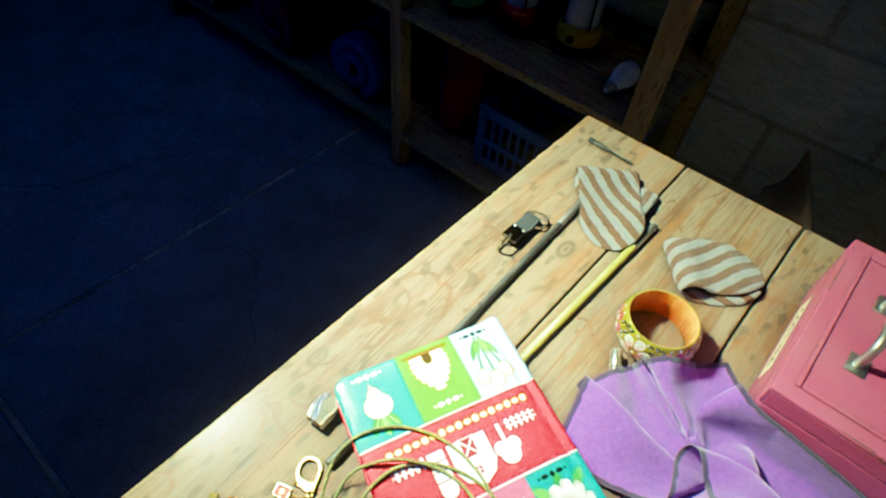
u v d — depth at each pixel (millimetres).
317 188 1896
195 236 1742
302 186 1898
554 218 696
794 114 1448
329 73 2066
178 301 1594
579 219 692
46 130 2002
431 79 2075
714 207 722
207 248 1715
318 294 1632
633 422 514
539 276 639
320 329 1560
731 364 582
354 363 560
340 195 1881
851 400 469
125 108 2099
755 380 562
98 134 2004
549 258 656
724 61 1489
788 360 489
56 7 2491
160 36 2400
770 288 645
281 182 1905
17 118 2033
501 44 1469
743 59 1455
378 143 2053
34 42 2322
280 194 1870
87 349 1490
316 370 553
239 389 1441
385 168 1973
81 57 2278
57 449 1329
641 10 1559
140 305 1580
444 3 1548
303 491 484
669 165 768
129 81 2200
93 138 1990
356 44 1819
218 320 1562
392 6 1564
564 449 483
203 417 1391
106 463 1315
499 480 460
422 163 1999
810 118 1429
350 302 1620
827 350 498
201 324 1552
